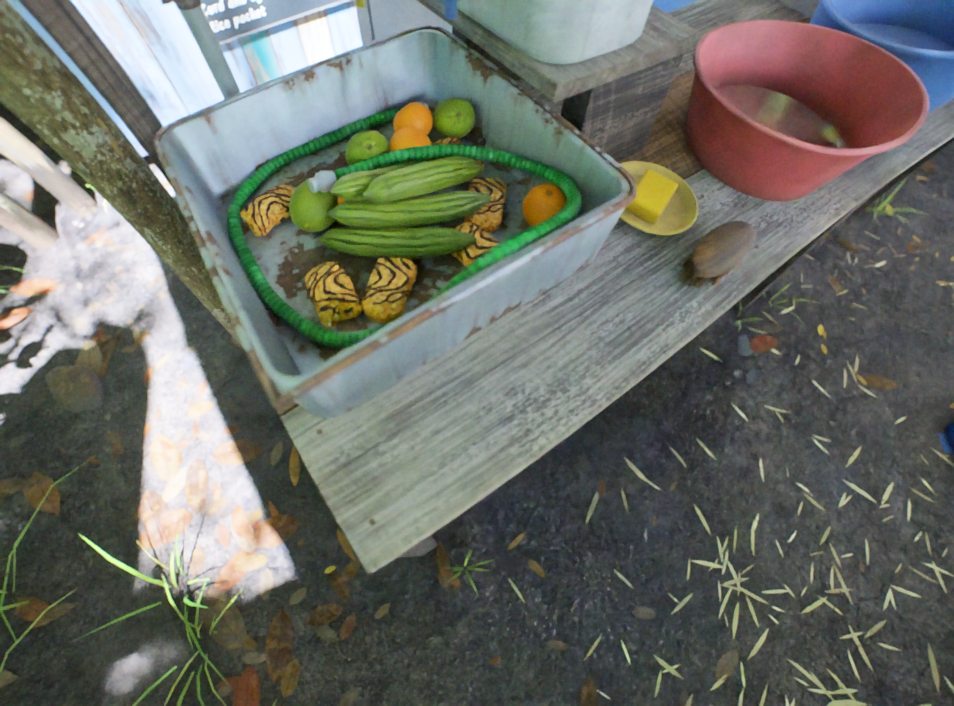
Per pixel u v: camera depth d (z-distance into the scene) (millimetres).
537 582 1019
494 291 434
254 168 595
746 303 1326
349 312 493
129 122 495
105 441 1133
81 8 1176
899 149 680
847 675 933
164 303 1331
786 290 1394
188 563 1012
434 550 1048
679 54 497
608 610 990
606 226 472
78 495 1056
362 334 461
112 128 497
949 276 1437
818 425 1191
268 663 924
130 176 538
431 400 477
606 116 527
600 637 963
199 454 1131
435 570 1028
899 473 1133
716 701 906
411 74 627
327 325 494
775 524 1073
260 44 1493
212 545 1033
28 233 1356
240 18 1383
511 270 404
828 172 538
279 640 946
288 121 573
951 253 1482
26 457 1079
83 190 1444
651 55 468
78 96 454
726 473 1132
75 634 918
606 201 493
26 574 959
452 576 1021
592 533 1069
